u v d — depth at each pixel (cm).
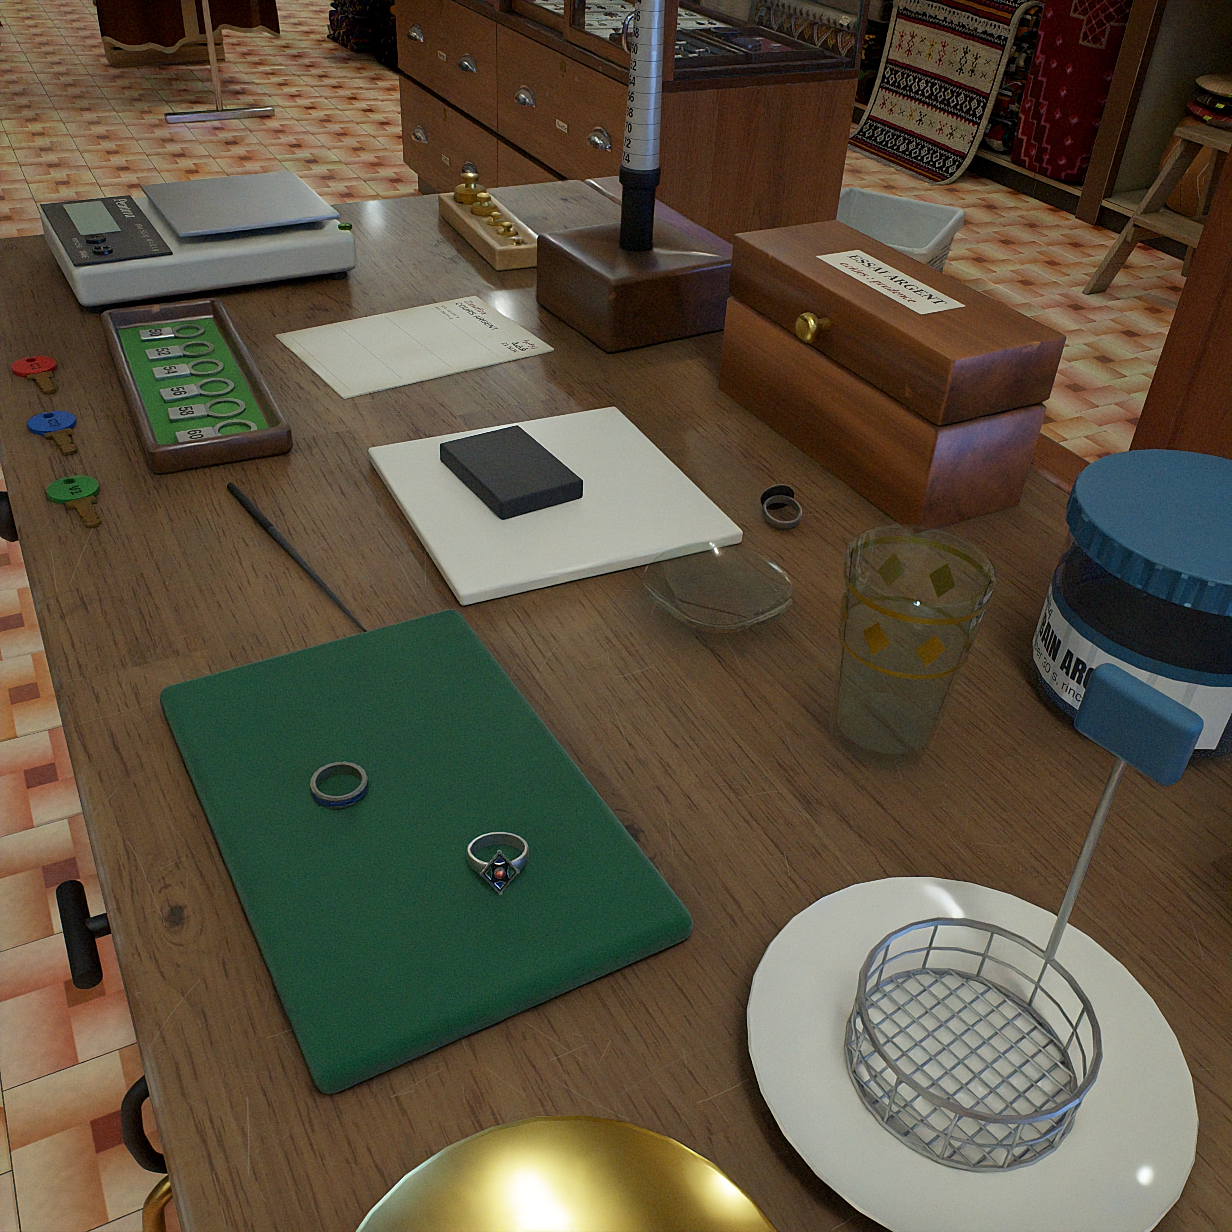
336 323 80.5
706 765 47.6
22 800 167.1
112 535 58.8
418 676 49.3
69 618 53.3
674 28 242.5
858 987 35.8
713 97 254.9
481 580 55.8
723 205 270.6
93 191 378.3
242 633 53.0
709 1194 32.1
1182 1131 34.4
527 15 293.8
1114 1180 33.5
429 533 58.8
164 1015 37.3
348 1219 32.5
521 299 85.8
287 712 47.1
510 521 60.1
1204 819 46.6
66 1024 139.0
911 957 39.9
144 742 47.1
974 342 58.6
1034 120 407.1
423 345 78.3
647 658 53.0
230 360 74.3
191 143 425.8
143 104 464.7
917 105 449.6
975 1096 35.7
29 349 75.2
